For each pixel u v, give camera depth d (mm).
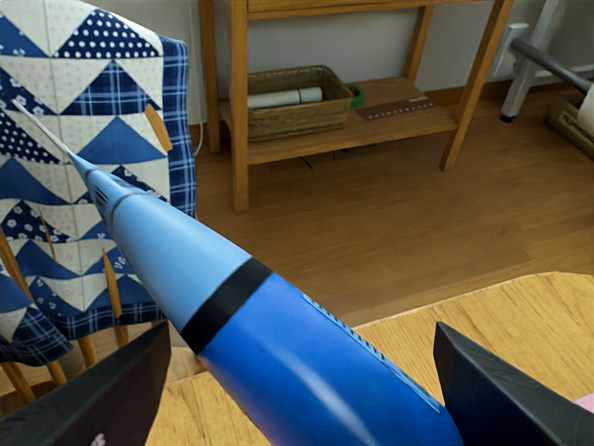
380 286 1339
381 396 100
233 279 98
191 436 275
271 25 1575
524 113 2102
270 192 1600
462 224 1549
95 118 419
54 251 488
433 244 1474
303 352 97
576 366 326
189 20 1469
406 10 1721
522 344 336
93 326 550
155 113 452
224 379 102
